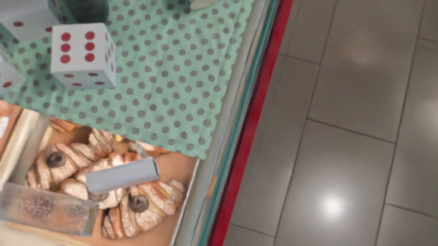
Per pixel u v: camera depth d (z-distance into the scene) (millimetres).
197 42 474
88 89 458
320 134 1368
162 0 486
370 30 1461
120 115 451
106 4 451
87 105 454
